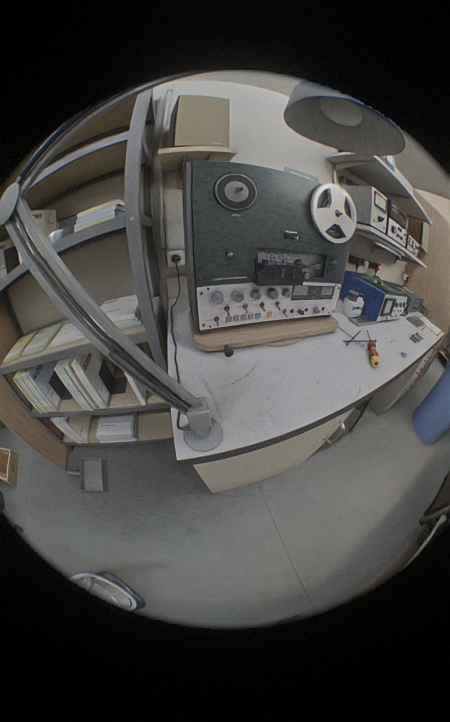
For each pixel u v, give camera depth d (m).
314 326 0.518
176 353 0.462
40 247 0.068
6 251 0.196
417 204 0.347
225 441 0.283
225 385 0.384
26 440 0.421
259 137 0.368
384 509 0.466
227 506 0.709
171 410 0.330
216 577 0.327
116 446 0.937
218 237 0.332
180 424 0.307
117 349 0.153
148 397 0.742
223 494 0.768
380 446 0.861
